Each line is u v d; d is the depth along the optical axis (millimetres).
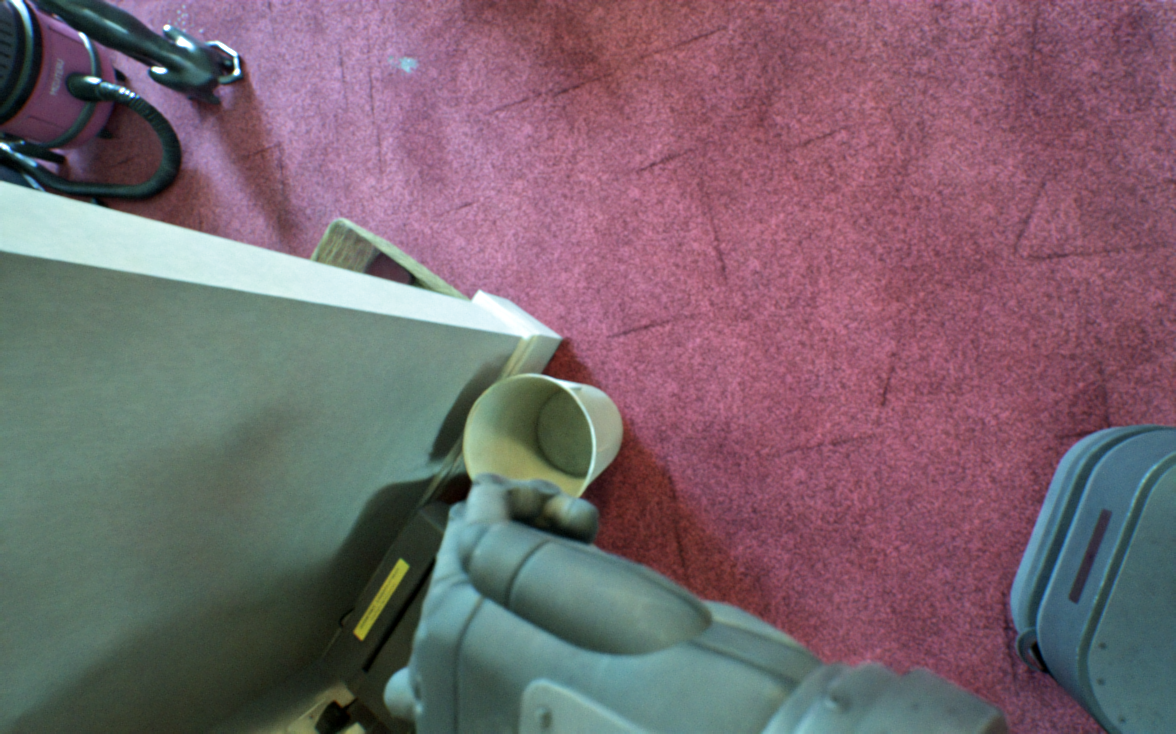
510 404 1058
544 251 1229
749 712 92
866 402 1047
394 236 1331
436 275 1287
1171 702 710
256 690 974
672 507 1131
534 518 163
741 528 1095
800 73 1106
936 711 81
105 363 416
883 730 77
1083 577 771
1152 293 941
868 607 1030
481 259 1268
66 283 364
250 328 510
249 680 928
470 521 130
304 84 1421
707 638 103
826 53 1095
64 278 361
